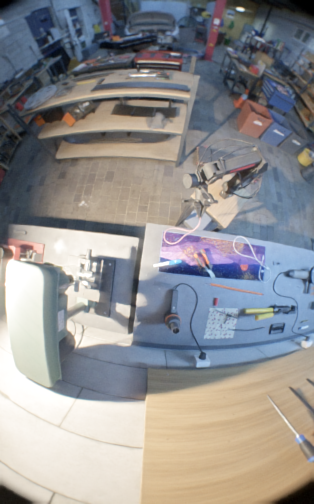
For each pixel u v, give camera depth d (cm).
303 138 152.7
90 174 185.4
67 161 188.6
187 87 82.8
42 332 31.5
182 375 49.1
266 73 125.3
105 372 49.5
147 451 14.9
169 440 18.6
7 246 84.8
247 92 164.1
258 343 77.3
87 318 90.0
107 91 82.7
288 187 185.6
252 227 178.0
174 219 178.6
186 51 243.8
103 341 75.7
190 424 24.1
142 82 83.6
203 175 59.2
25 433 10.1
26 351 30.6
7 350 38.6
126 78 84.6
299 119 211.9
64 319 47.2
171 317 70.5
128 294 91.9
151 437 19.6
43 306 32.5
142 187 182.8
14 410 15.2
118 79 85.1
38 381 29.4
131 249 94.7
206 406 31.1
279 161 190.8
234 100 201.1
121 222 178.2
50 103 83.3
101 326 89.6
